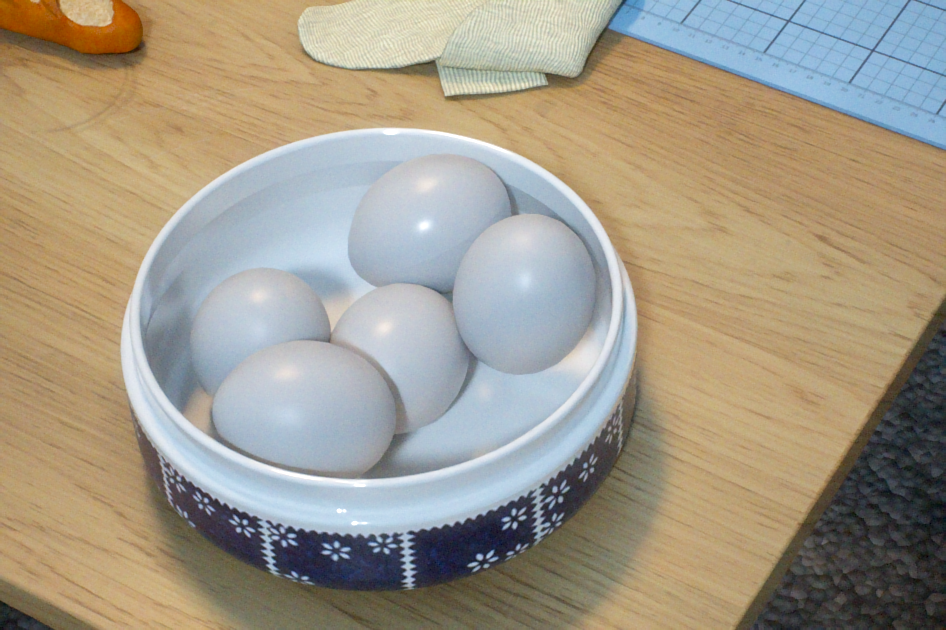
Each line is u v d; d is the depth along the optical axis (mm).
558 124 1213
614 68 1242
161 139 1215
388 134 1095
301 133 1214
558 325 1013
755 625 1893
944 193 1168
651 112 1217
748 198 1170
